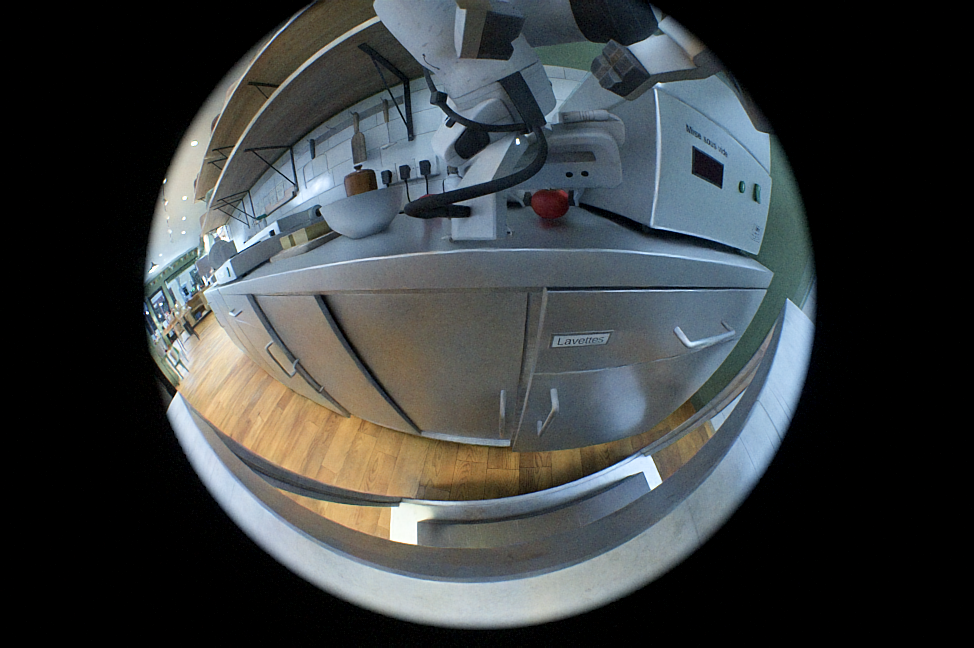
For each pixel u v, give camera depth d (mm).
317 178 624
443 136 129
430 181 639
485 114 103
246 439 379
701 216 134
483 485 524
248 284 242
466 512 354
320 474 445
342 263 180
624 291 161
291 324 319
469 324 263
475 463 613
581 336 195
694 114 63
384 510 387
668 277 143
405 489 491
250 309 306
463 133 114
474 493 494
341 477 471
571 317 185
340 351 328
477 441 580
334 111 427
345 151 562
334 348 327
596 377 241
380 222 286
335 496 176
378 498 291
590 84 176
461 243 175
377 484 488
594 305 174
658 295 156
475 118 105
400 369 358
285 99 186
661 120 91
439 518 330
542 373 244
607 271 152
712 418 394
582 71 317
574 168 159
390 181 593
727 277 120
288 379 600
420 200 78
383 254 175
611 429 394
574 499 342
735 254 143
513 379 328
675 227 155
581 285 164
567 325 191
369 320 288
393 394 443
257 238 426
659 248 146
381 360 351
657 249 143
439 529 256
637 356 211
